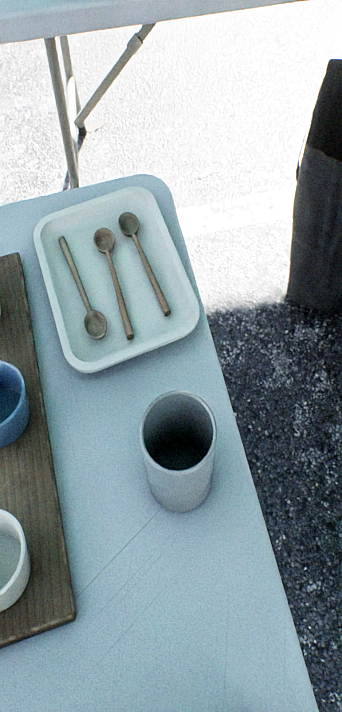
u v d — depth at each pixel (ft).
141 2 3.425
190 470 1.715
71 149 4.781
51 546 1.842
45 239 2.492
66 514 1.939
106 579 1.831
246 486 1.952
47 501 1.914
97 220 2.551
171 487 1.780
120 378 2.179
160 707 1.656
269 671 1.685
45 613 1.748
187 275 2.400
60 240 2.476
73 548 1.883
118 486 1.975
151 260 2.431
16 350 2.207
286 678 1.674
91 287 2.379
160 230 2.448
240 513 1.909
